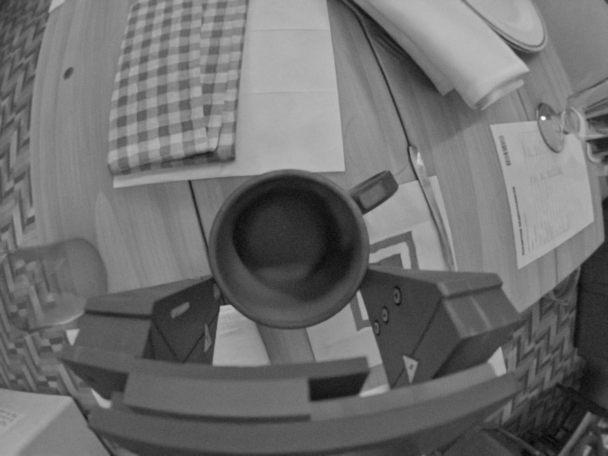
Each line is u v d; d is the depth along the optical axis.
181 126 0.222
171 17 0.216
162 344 0.071
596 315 0.948
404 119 0.249
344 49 0.244
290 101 0.238
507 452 0.156
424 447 0.065
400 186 0.247
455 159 0.255
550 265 0.272
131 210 0.226
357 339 0.244
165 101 0.218
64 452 0.581
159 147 0.215
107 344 0.059
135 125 0.216
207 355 0.114
